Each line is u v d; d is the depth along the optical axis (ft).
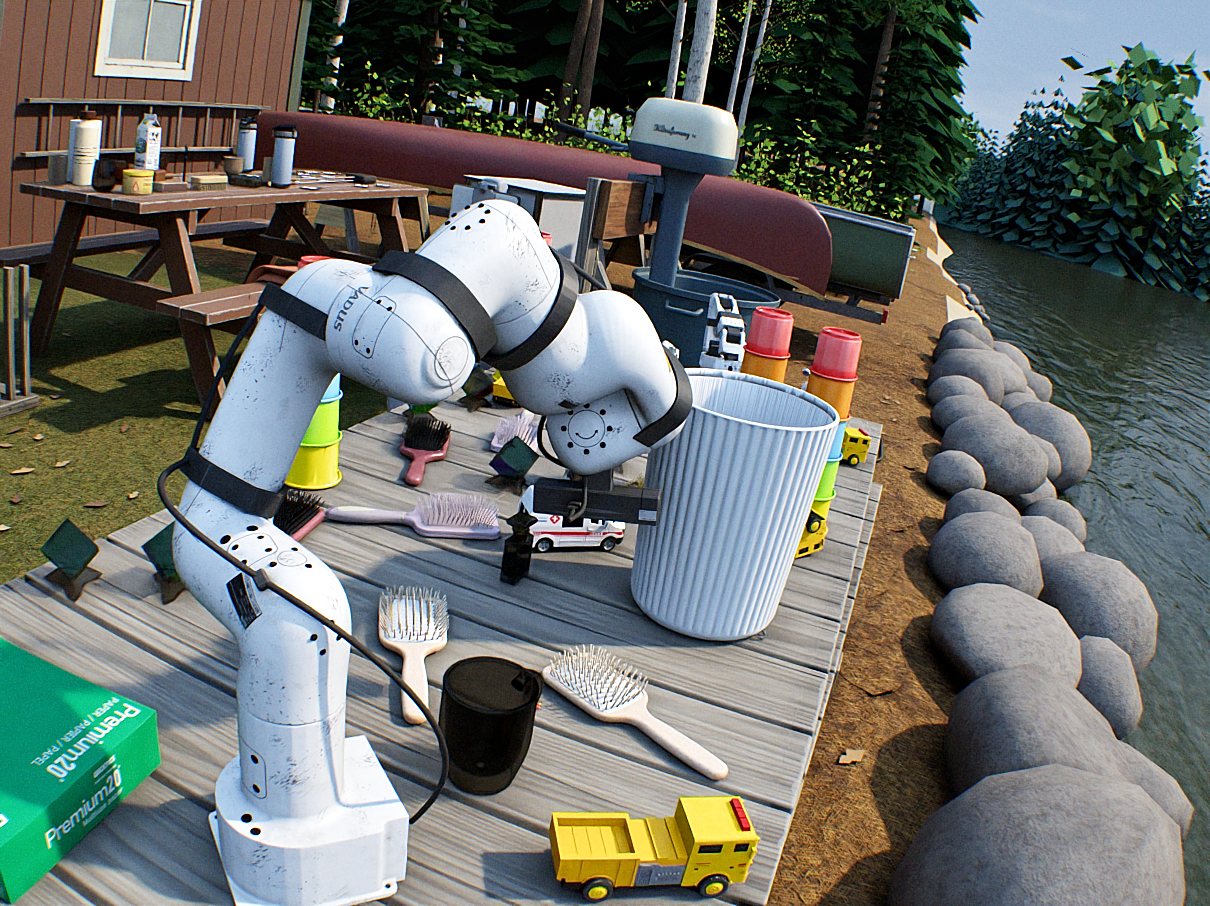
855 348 4.551
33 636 2.793
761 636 3.774
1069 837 3.943
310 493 4.340
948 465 11.833
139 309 13.565
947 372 17.441
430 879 2.231
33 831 1.830
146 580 3.307
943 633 7.372
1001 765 5.192
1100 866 3.771
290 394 2.096
